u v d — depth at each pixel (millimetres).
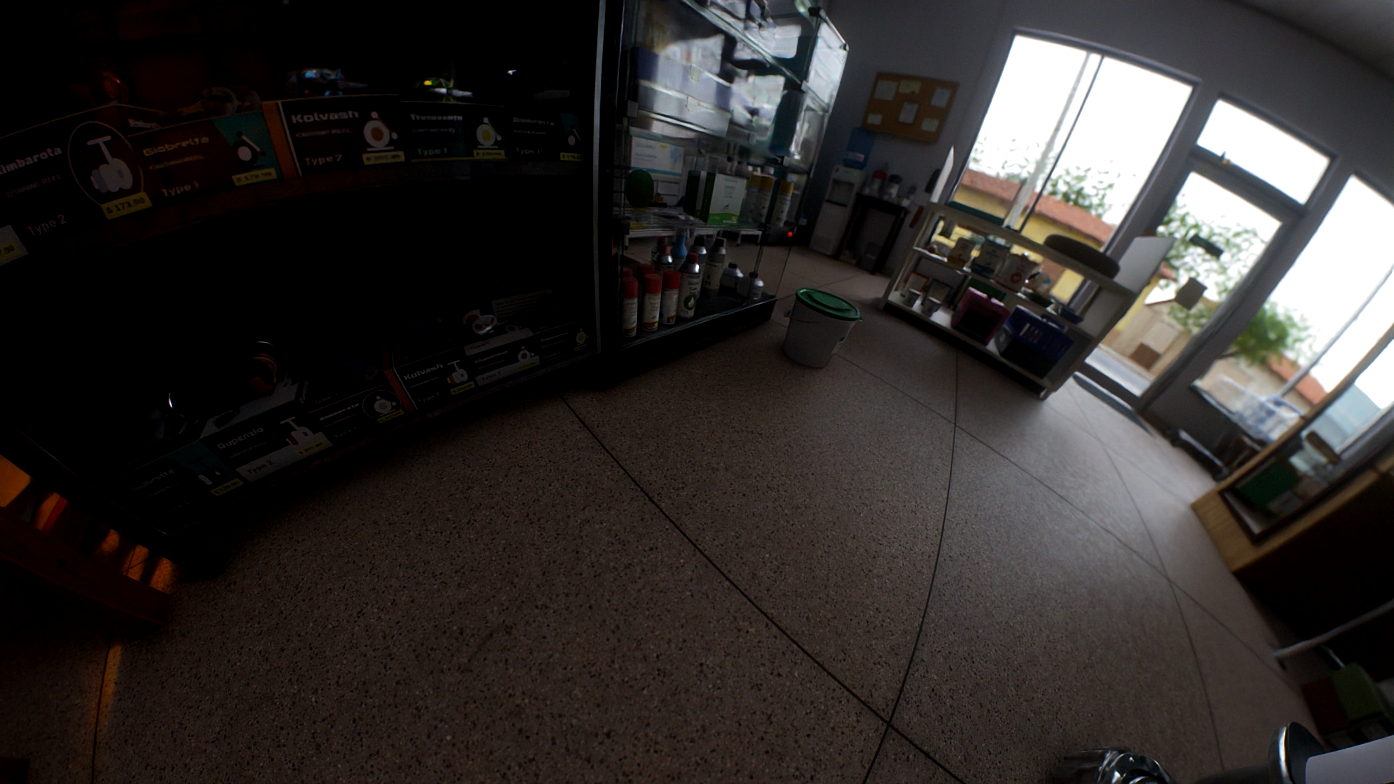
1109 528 585
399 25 280
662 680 327
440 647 299
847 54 2234
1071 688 284
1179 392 1286
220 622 198
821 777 245
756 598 429
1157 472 903
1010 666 334
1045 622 388
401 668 265
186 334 260
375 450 399
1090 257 911
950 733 271
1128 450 1024
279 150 170
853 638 387
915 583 462
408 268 537
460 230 577
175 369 255
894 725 289
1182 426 1301
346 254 432
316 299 430
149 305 196
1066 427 1063
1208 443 1103
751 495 583
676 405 761
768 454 676
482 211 589
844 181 2673
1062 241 1007
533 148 374
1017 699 291
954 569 486
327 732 180
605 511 510
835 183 2807
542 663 318
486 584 377
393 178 266
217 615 202
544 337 588
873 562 493
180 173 107
